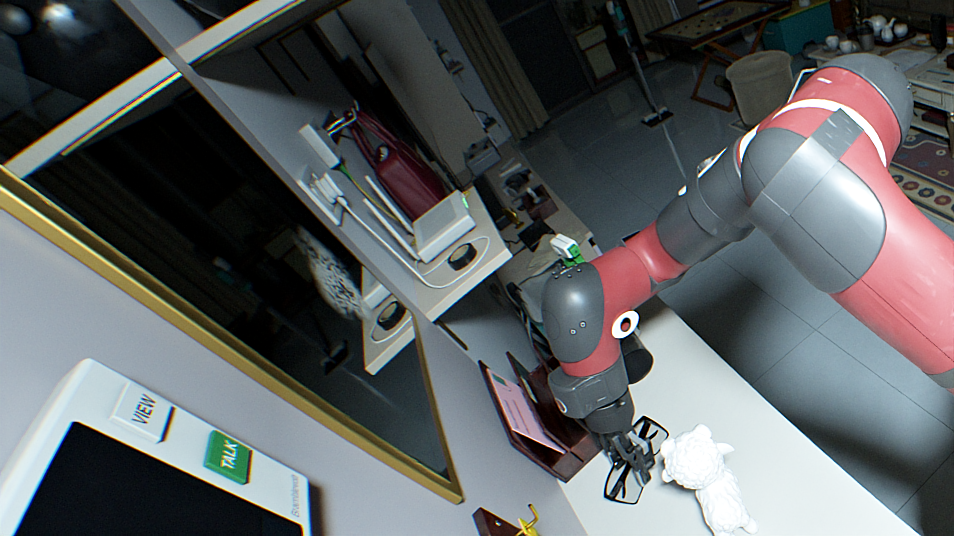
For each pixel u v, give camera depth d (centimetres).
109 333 11.1
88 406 8.3
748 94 291.8
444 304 67.3
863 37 268.2
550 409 78.0
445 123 225.2
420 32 186.4
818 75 38.6
